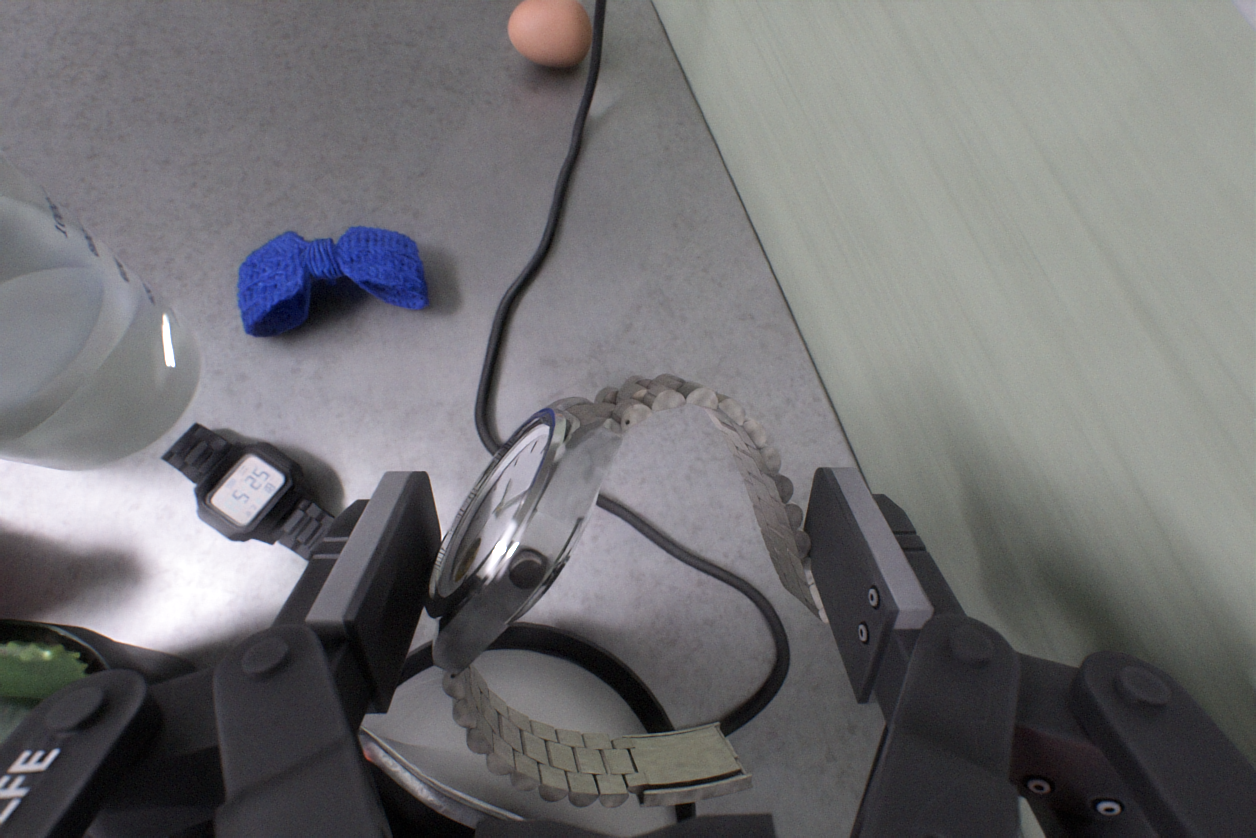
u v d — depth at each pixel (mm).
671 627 332
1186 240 171
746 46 362
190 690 80
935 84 237
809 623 340
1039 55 195
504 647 291
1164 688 74
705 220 413
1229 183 158
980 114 222
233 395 346
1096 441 215
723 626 335
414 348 365
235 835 56
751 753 317
